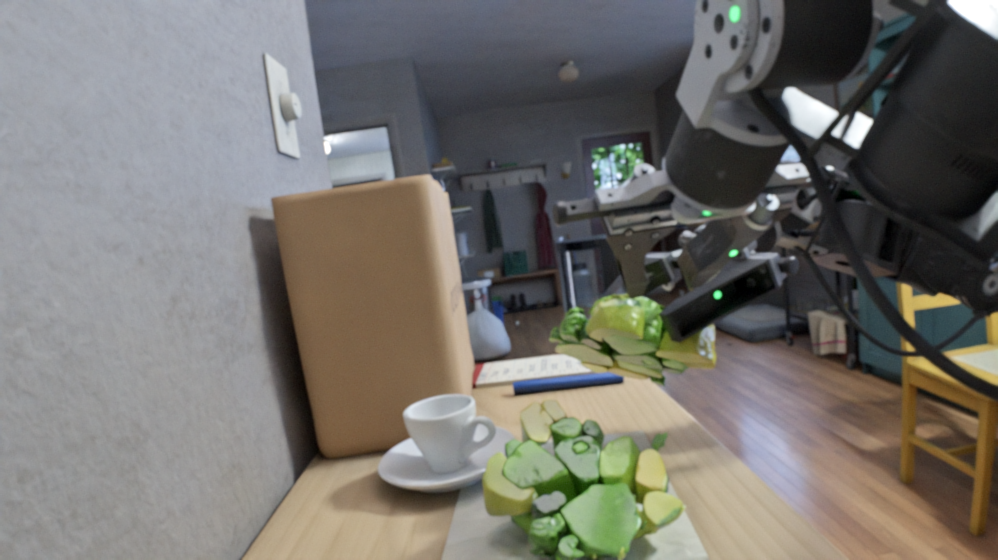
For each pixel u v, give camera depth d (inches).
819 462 81.65
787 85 8.69
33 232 9.67
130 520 11.34
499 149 270.34
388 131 178.90
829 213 8.68
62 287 10.35
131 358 12.37
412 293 21.06
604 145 272.65
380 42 153.70
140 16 14.04
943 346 18.24
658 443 14.92
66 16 10.88
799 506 71.04
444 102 237.81
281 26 26.77
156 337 13.53
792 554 12.10
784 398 109.80
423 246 20.76
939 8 6.26
